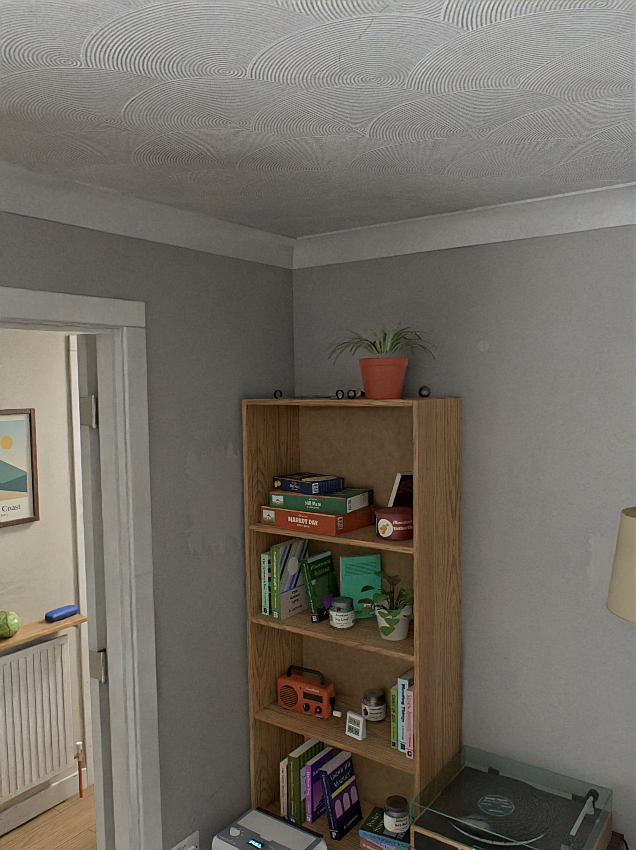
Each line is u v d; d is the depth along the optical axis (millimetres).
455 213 1976
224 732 2204
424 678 1918
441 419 1962
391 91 1150
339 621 2101
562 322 1905
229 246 2150
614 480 1852
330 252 2315
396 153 1465
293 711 2269
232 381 2194
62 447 3066
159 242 1931
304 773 2238
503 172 1610
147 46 982
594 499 1885
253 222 2078
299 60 1034
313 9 891
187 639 2062
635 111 1248
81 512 3139
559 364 1917
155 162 1500
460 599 2102
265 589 2256
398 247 2172
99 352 1891
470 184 1706
